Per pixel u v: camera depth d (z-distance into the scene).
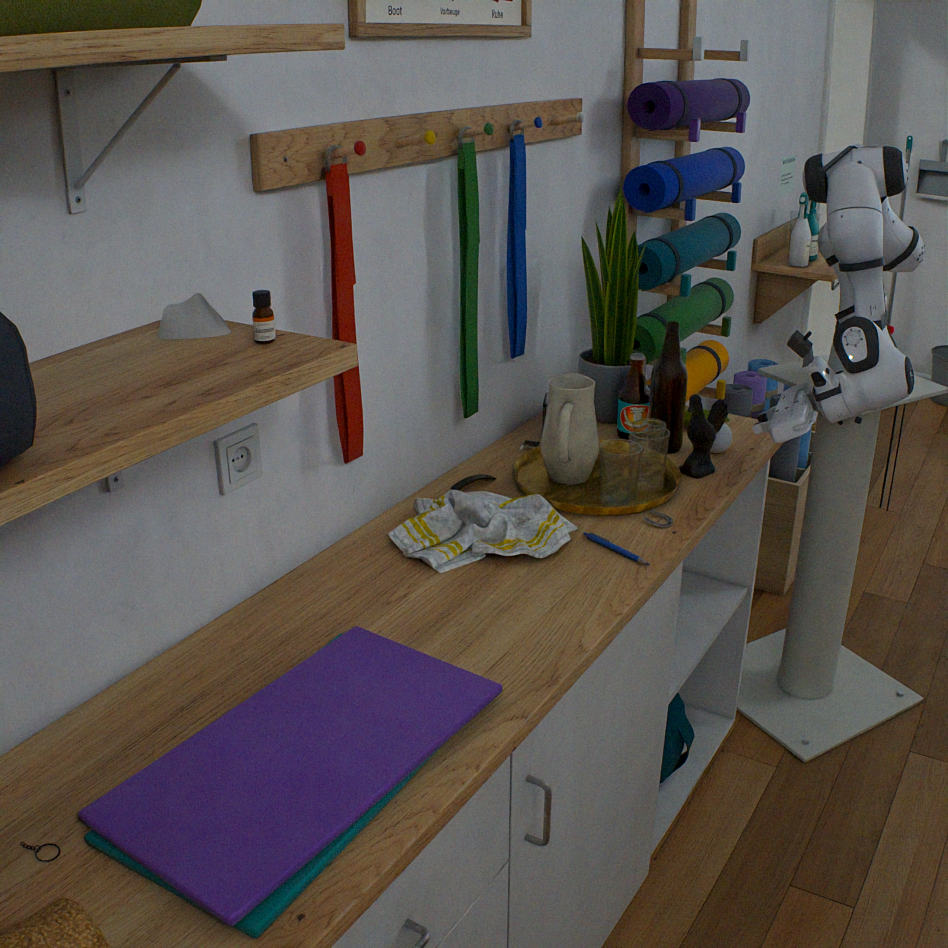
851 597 3.232
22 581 1.176
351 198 1.562
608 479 1.914
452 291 1.873
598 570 1.605
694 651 2.111
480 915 1.305
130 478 1.297
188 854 0.998
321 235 1.521
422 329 1.815
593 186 2.290
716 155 2.581
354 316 1.550
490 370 2.060
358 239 1.601
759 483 2.246
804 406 1.892
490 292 1.993
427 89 1.667
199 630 1.441
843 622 2.641
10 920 0.934
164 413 0.959
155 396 1.005
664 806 2.221
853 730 2.582
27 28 0.785
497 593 1.541
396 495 1.858
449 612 1.491
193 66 1.228
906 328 5.174
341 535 1.736
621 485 1.889
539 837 1.429
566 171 2.161
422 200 1.727
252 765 1.131
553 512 1.716
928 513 3.798
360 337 1.662
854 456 2.415
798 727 2.602
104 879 0.995
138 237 1.221
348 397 1.581
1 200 1.040
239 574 1.526
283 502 1.582
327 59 1.439
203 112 1.262
